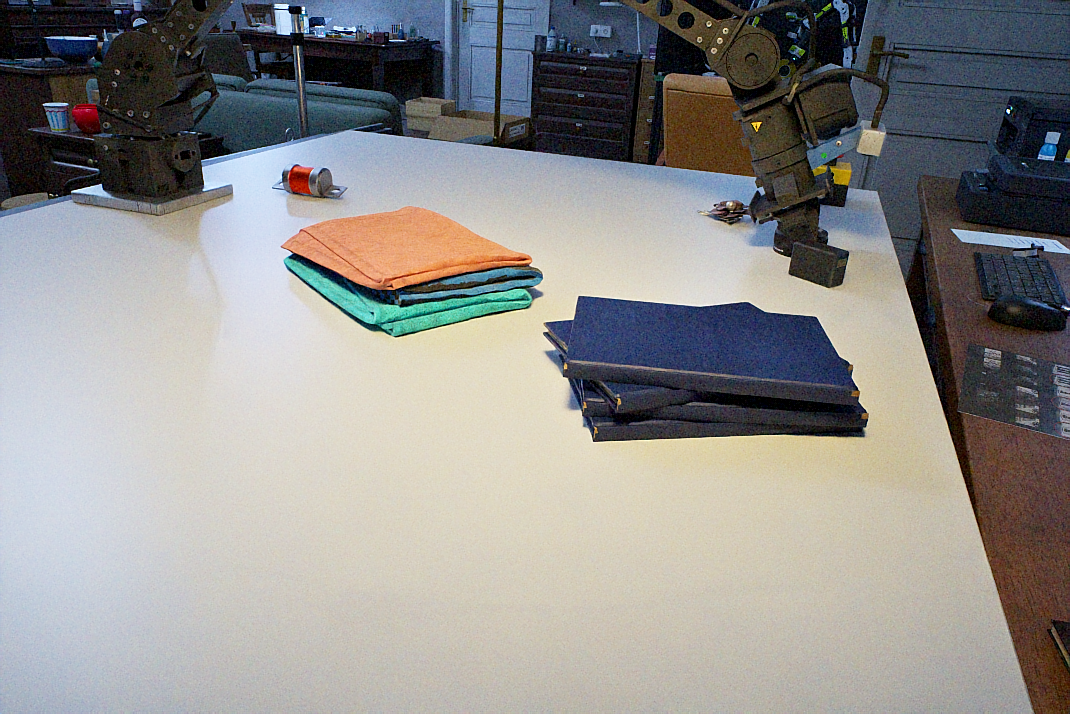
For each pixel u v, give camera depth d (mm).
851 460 502
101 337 609
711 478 474
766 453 504
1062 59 2894
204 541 396
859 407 523
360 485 448
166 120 932
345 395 544
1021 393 954
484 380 577
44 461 452
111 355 581
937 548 423
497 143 2869
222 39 4696
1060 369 1027
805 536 427
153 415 506
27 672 317
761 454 502
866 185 3256
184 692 312
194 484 440
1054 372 1017
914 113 3091
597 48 6294
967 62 2978
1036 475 783
